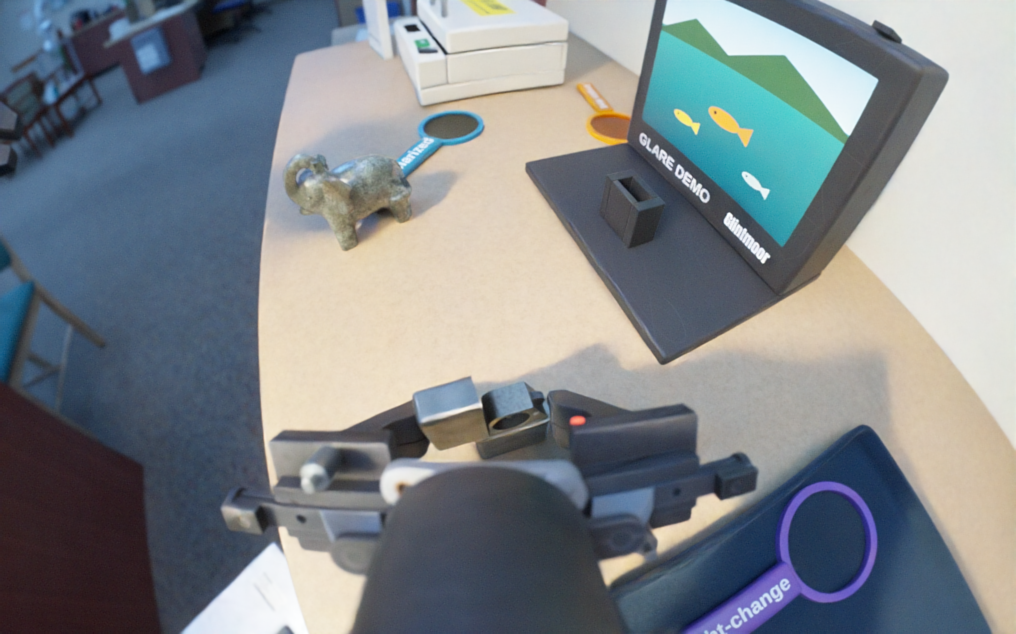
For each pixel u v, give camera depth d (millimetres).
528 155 384
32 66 2376
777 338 265
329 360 221
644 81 335
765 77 224
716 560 163
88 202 1479
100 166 1732
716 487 114
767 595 143
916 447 207
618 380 235
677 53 286
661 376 239
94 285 1128
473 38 399
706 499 189
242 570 670
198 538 683
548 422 180
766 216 262
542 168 351
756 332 267
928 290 272
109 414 811
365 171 259
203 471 816
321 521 94
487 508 72
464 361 234
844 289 304
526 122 428
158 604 501
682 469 115
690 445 124
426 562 55
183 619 507
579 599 53
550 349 245
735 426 219
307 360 218
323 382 211
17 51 2026
